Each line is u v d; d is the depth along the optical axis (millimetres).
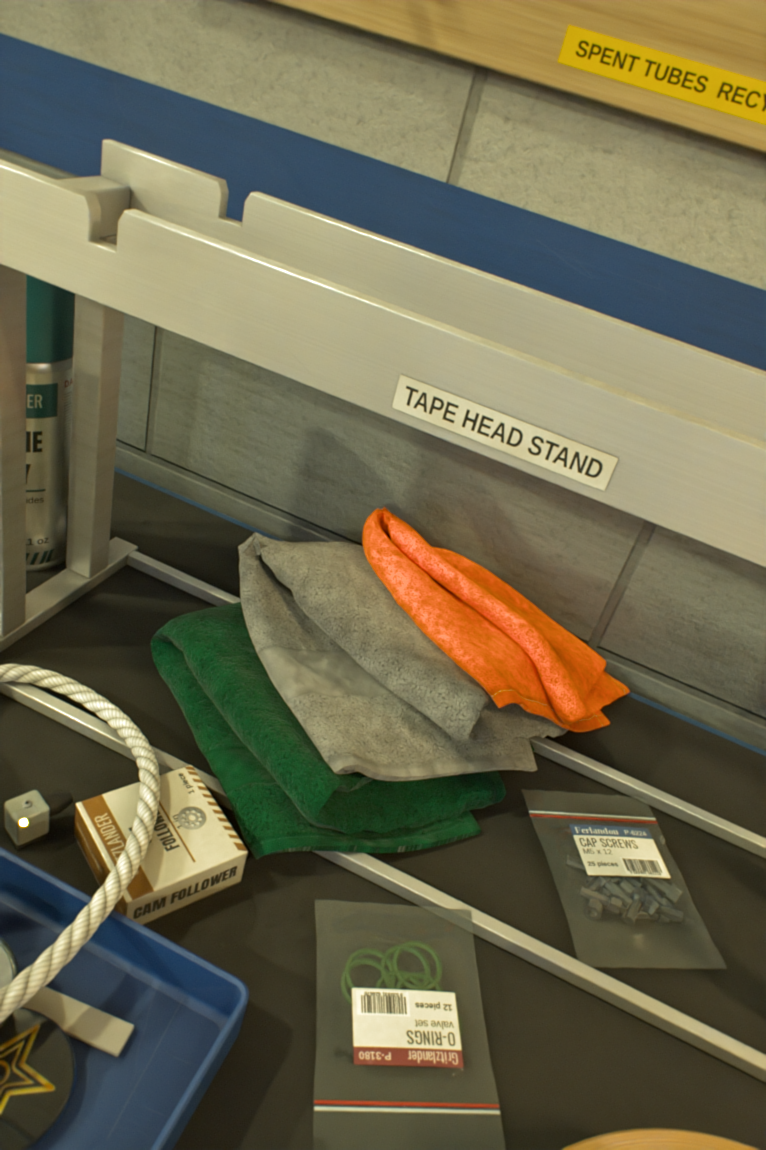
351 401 346
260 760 451
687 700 653
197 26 558
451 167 541
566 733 580
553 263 545
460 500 646
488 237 552
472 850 477
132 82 590
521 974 421
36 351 496
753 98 459
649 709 625
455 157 538
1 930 372
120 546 611
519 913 450
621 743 585
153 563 605
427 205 556
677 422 304
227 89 570
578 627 659
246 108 571
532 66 490
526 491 623
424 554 538
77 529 555
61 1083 323
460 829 481
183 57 571
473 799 488
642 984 433
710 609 613
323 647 509
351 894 434
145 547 635
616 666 662
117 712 469
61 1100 319
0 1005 312
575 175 518
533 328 409
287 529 717
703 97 467
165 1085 338
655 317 537
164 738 488
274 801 439
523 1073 381
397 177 555
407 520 671
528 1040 394
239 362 661
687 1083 396
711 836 533
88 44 590
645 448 312
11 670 476
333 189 574
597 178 514
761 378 383
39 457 535
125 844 398
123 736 457
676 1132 327
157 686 521
